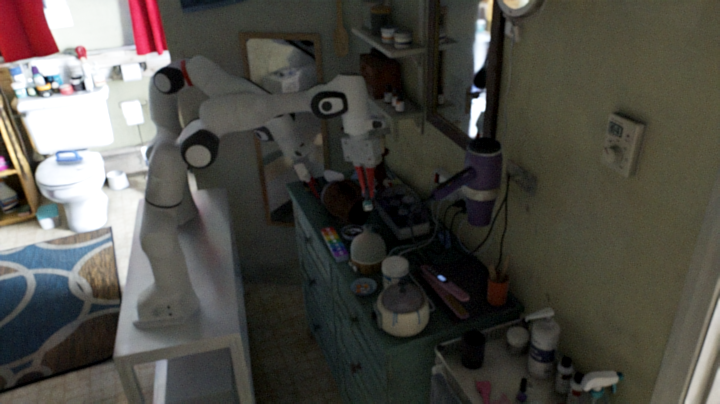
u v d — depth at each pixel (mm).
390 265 1837
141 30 3893
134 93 4176
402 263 1844
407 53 2026
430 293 1850
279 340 2876
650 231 1282
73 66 3866
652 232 1278
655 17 1151
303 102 1904
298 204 2351
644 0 1166
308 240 2338
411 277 1924
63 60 3829
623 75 1256
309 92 1892
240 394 2129
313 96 1798
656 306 1316
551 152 1538
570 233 1539
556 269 1632
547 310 1557
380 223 2214
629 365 1443
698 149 1126
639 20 1187
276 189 2909
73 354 2831
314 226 2210
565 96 1441
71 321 3030
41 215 3781
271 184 2898
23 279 3342
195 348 1983
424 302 1694
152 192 1837
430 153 2215
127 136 4295
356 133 1854
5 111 3725
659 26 1147
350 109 1819
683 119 1142
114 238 3685
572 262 1559
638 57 1209
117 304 3130
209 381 2340
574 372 1663
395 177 2500
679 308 1233
